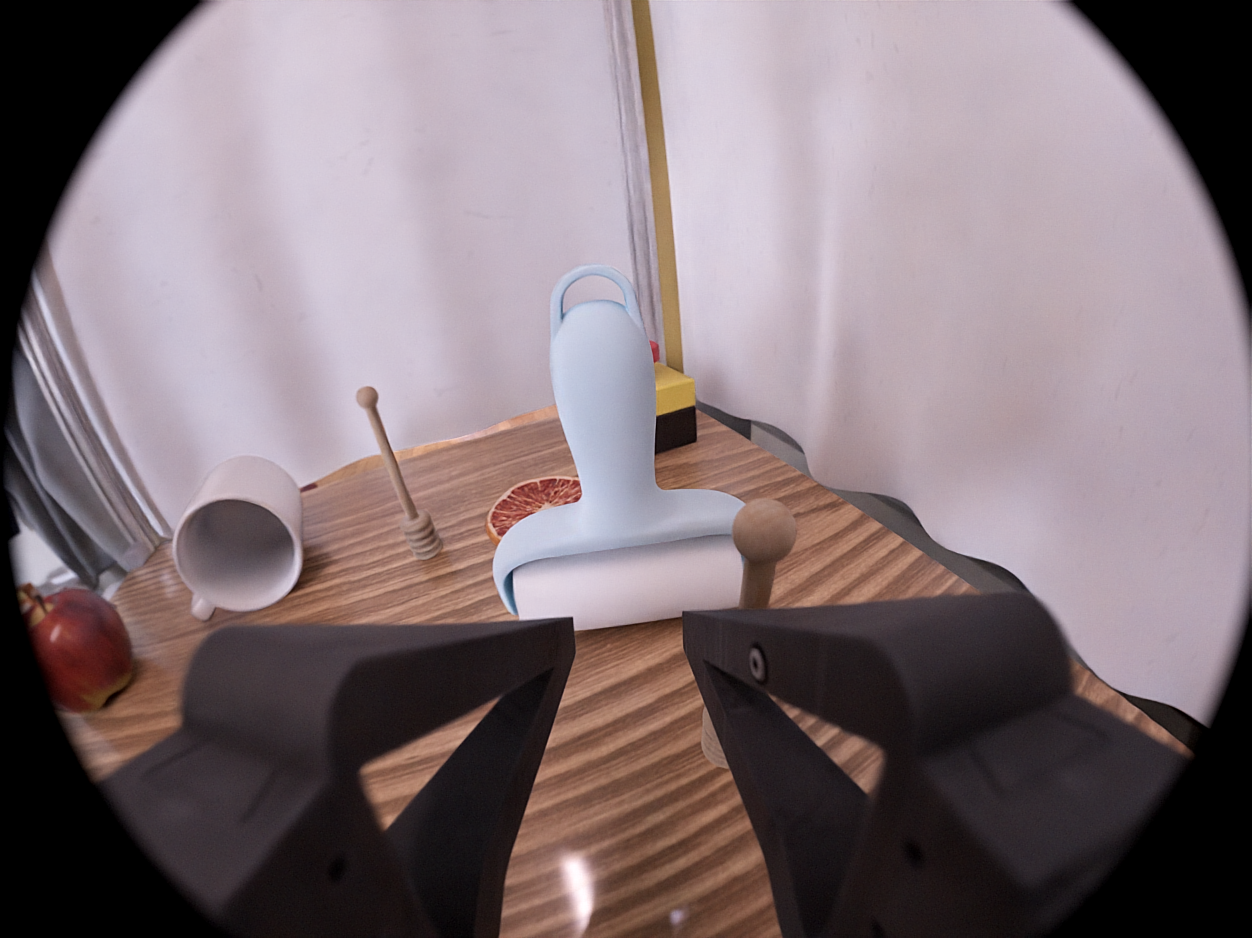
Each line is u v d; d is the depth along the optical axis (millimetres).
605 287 406
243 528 233
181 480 268
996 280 132
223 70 162
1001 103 96
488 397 393
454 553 237
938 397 191
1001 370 142
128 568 644
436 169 283
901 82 128
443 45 234
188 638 168
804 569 199
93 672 105
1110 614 103
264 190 231
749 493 263
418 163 271
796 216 240
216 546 204
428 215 295
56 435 464
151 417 236
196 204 196
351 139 239
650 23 353
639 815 108
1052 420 132
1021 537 159
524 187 329
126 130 137
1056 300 113
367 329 319
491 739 59
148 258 193
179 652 157
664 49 268
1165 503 82
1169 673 78
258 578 210
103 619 122
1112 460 107
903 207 160
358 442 368
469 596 205
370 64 212
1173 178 57
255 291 257
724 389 367
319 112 217
